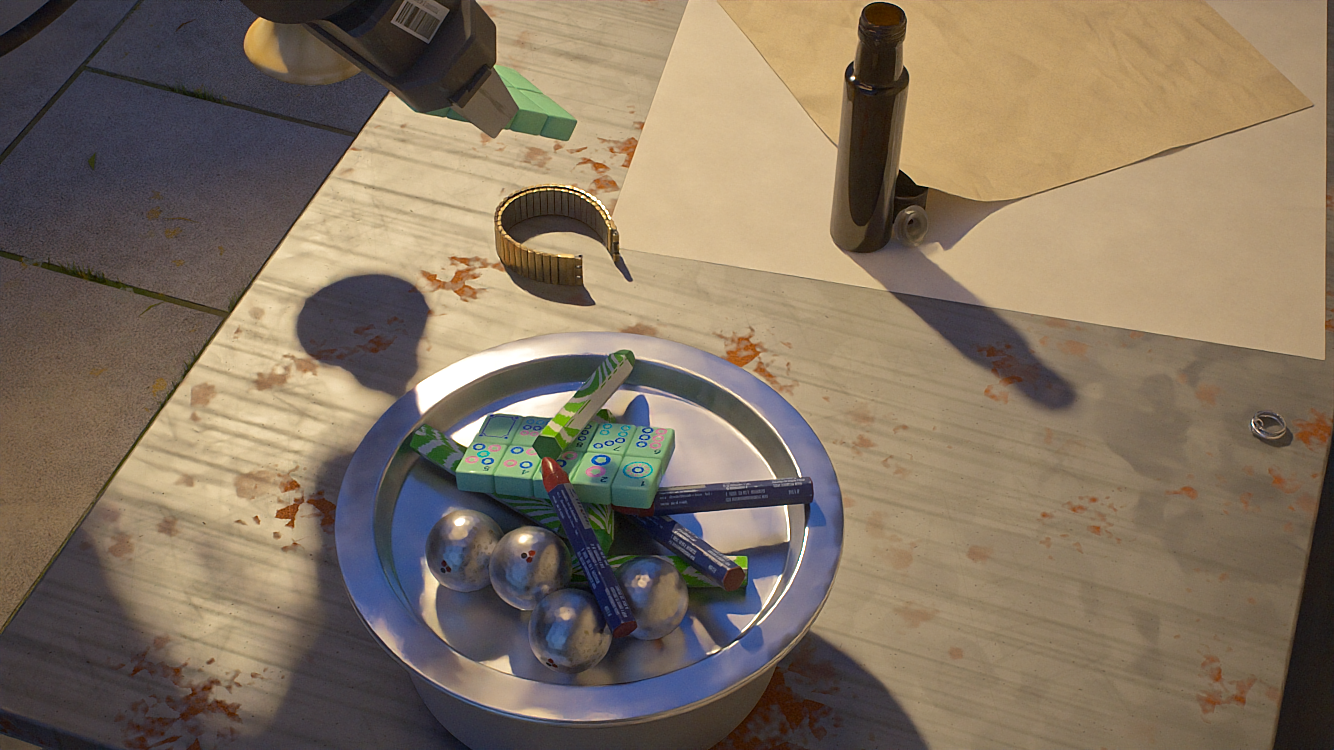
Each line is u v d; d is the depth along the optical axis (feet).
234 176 8.810
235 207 8.678
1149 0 5.441
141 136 8.978
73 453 7.739
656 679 3.496
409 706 3.907
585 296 4.663
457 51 3.198
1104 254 4.781
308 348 4.540
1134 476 4.324
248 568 4.124
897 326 4.613
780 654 3.543
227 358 4.516
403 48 3.185
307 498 4.250
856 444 4.373
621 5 5.400
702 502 3.699
